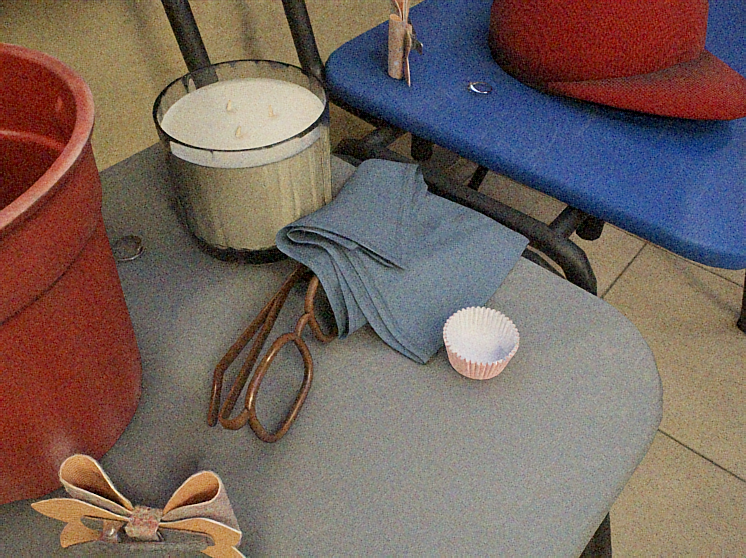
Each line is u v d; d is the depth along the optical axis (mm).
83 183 236
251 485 306
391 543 286
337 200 398
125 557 282
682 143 502
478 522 298
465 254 400
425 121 526
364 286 357
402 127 543
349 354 360
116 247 419
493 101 544
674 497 770
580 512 311
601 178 470
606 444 334
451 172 1217
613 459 330
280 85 412
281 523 293
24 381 245
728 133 511
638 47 503
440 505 298
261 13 710
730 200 463
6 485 280
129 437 324
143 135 666
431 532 291
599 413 343
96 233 261
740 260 438
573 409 341
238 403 338
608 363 361
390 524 292
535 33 532
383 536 288
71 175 225
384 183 442
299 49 588
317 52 596
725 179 475
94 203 249
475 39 624
